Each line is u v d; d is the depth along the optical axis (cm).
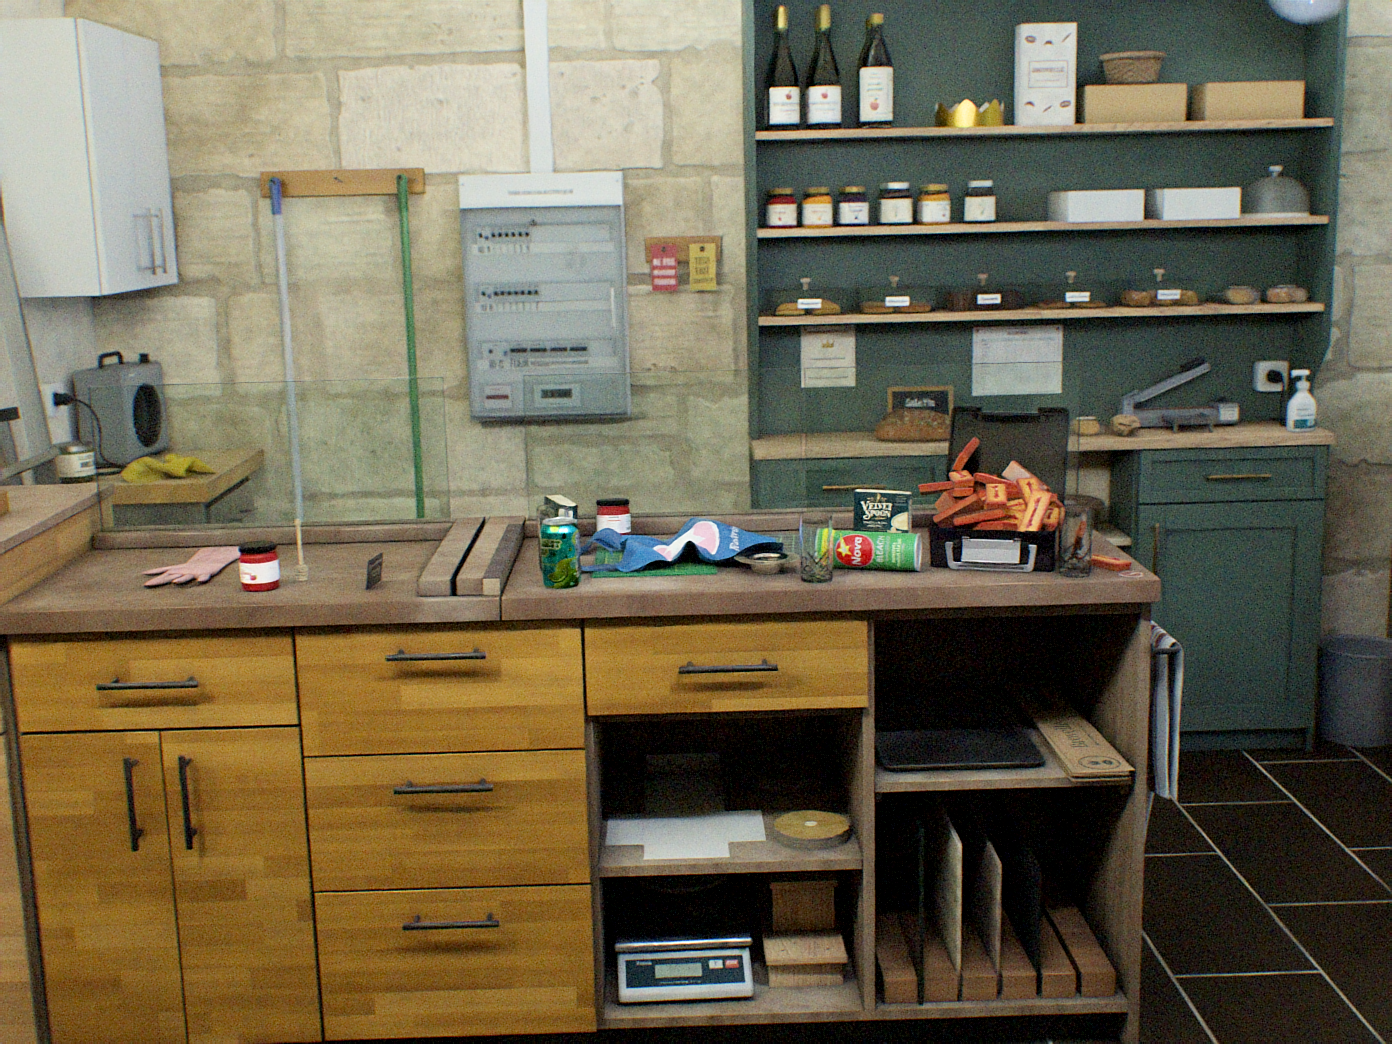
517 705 279.9
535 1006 290.9
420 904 286.7
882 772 292.5
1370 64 441.7
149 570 295.8
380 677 278.4
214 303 448.2
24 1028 289.6
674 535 321.2
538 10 430.3
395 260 446.9
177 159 440.1
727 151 442.7
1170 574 441.4
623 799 321.4
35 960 289.3
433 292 448.6
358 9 433.6
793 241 446.3
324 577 291.8
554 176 433.4
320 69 436.9
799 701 280.9
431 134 440.0
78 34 377.3
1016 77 430.6
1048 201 444.3
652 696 280.1
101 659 276.7
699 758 335.6
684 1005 298.0
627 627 277.6
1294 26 438.0
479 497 459.8
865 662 279.8
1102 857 310.6
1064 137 442.4
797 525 322.6
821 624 278.3
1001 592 275.3
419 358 451.9
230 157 440.2
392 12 433.9
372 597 275.9
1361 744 455.4
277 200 433.7
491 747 281.3
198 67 436.1
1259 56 439.3
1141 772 286.9
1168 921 350.1
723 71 438.4
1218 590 442.5
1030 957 301.6
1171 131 432.7
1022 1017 302.1
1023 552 283.0
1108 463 460.3
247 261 445.9
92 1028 289.9
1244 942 339.5
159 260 428.8
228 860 284.3
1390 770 437.1
